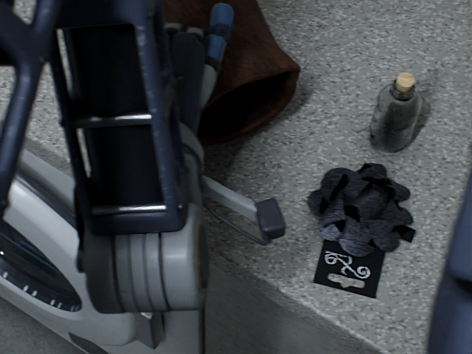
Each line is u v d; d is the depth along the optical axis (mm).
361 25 1052
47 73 1018
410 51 1038
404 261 933
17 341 1831
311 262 931
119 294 675
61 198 1247
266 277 924
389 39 1045
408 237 944
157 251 666
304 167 976
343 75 1024
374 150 985
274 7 1060
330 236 937
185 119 758
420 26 1053
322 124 997
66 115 613
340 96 1012
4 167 451
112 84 609
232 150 983
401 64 1031
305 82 1019
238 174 971
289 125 996
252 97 974
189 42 778
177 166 678
